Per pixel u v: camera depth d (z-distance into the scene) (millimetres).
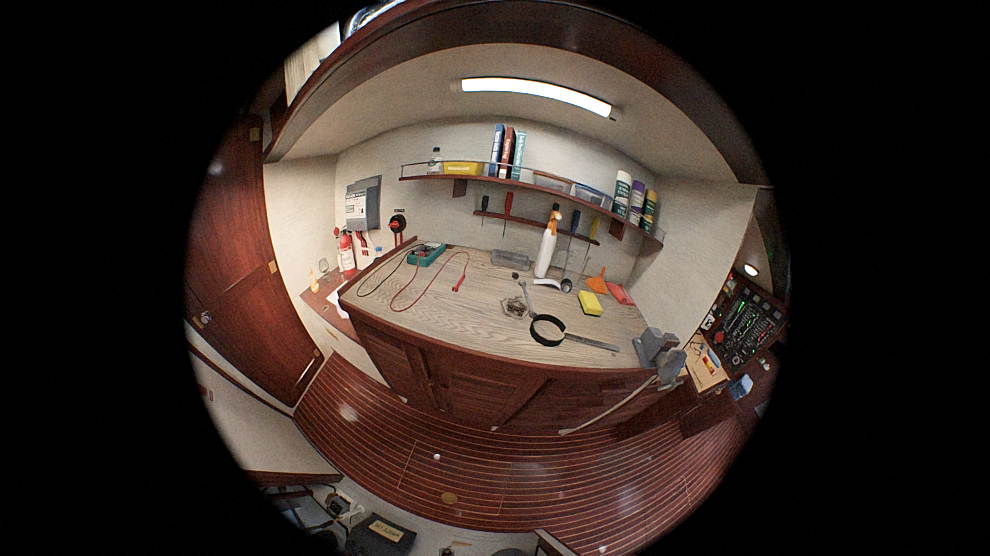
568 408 457
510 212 675
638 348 343
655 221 441
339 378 830
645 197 400
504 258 733
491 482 481
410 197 706
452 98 287
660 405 422
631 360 324
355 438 501
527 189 608
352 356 705
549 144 475
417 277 533
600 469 427
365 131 399
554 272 696
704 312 163
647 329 347
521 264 707
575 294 574
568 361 334
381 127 423
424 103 297
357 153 563
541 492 383
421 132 510
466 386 460
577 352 357
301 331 632
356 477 252
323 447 293
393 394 917
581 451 618
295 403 384
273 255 342
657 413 407
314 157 374
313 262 731
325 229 774
